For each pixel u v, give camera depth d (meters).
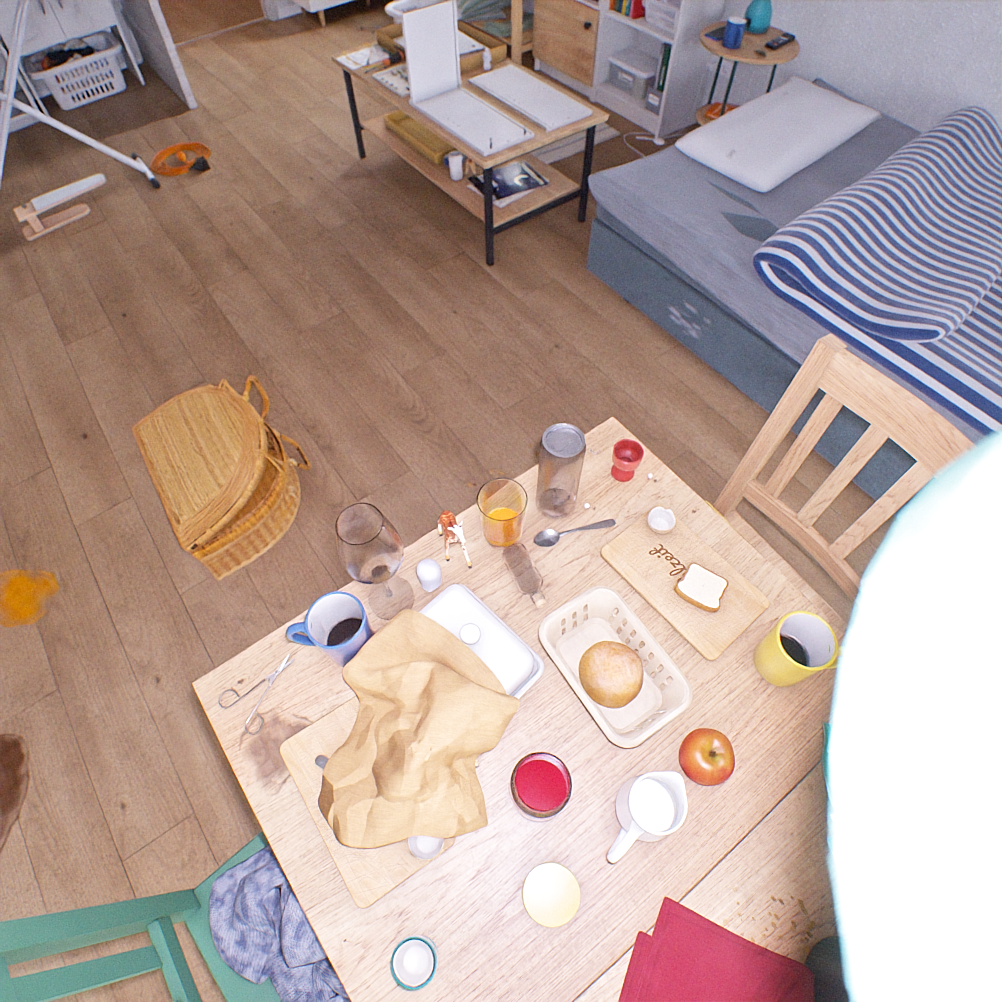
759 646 0.830
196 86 3.391
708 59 2.799
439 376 2.145
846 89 2.424
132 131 3.132
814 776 0.766
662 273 2.023
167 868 1.356
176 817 1.414
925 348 1.502
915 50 2.143
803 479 1.900
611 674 0.784
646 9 2.691
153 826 1.403
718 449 1.965
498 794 0.763
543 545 0.942
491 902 0.700
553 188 2.468
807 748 0.785
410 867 0.713
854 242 1.655
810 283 1.607
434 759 0.692
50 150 3.063
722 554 0.936
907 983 0.106
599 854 0.725
